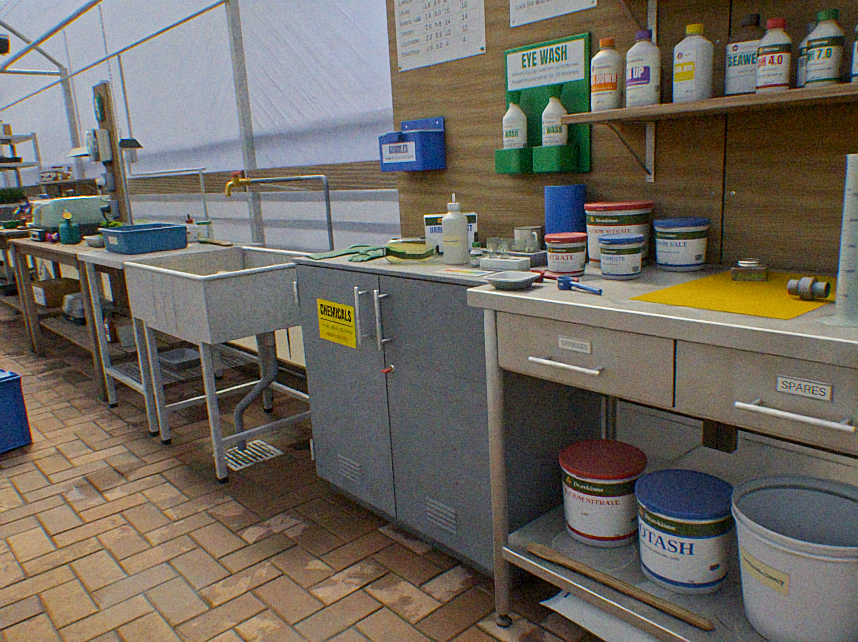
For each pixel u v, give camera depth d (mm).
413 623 1715
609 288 1421
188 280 2386
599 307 1254
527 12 1916
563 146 1813
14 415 2992
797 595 1192
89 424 3271
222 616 1781
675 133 1663
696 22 1574
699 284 1405
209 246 3321
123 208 3392
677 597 1408
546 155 1835
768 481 1390
